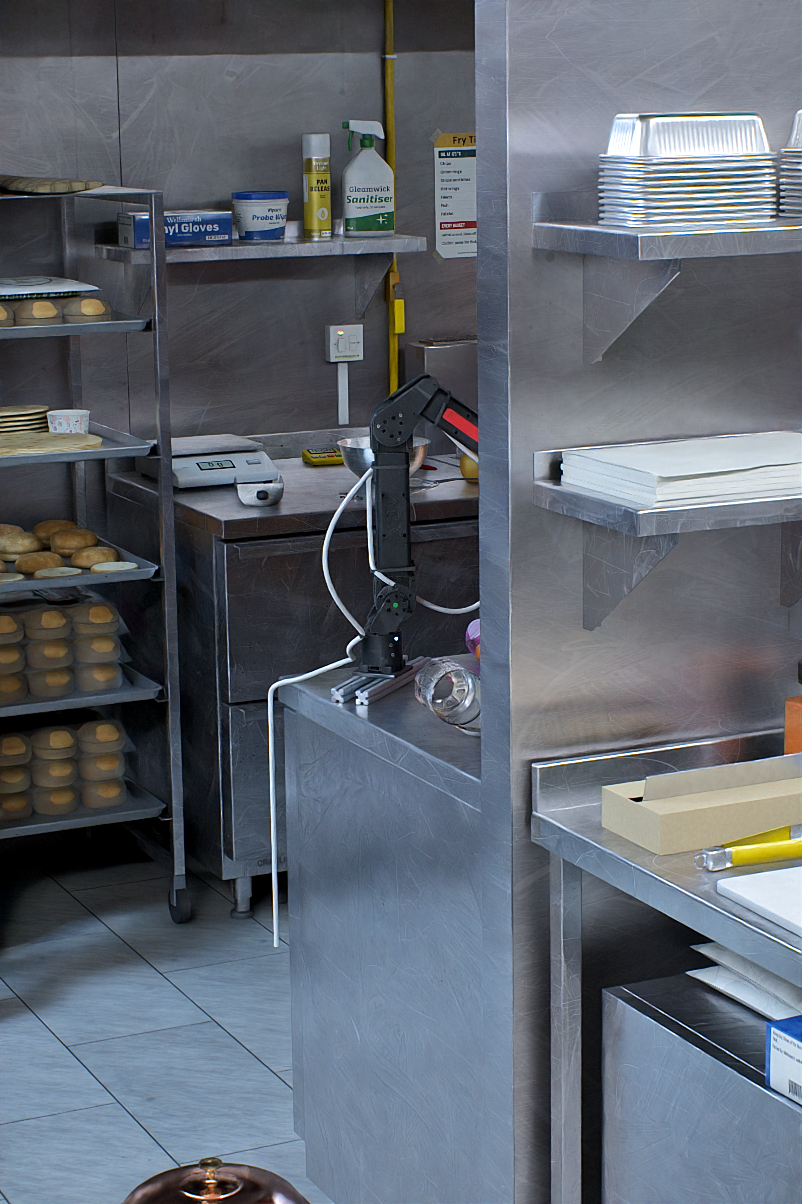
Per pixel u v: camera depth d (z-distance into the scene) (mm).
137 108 5863
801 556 3257
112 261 5901
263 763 5438
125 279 5913
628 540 3068
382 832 3625
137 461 5875
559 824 3133
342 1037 3833
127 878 5892
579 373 3126
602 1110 3229
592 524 3143
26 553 5595
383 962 3667
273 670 5410
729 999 3156
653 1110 3111
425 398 3726
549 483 3102
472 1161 3462
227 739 5409
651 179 2921
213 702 5452
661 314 3161
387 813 3603
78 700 5387
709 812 3019
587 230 2946
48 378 5885
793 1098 2841
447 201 6235
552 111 3049
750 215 2977
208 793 5535
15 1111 4576
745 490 2971
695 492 2942
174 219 5725
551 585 3162
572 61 3048
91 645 5506
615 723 3237
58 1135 4470
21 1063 4798
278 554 5331
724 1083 2954
